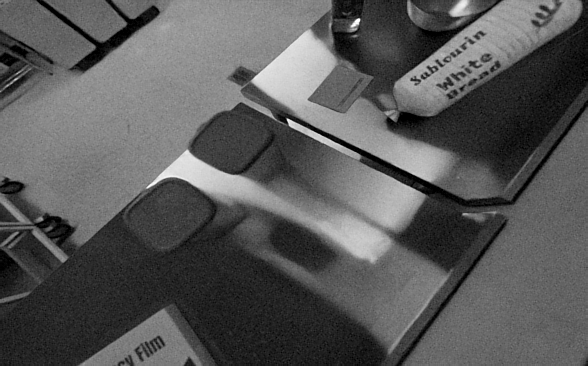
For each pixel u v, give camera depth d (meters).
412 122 0.566
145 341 0.439
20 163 1.755
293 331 0.444
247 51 1.852
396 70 0.617
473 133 0.541
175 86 1.821
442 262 0.399
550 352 0.205
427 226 0.476
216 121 0.394
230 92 1.745
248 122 0.387
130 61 1.960
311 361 0.426
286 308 0.458
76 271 0.528
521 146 0.476
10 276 1.282
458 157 0.527
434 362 0.297
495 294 0.298
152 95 1.819
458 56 0.431
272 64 0.669
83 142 1.751
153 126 1.726
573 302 0.219
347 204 0.508
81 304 0.504
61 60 1.794
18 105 1.945
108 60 1.993
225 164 0.367
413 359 0.330
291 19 1.906
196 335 0.458
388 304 0.441
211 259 0.503
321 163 0.544
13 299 0.940
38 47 1.651
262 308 0.463
